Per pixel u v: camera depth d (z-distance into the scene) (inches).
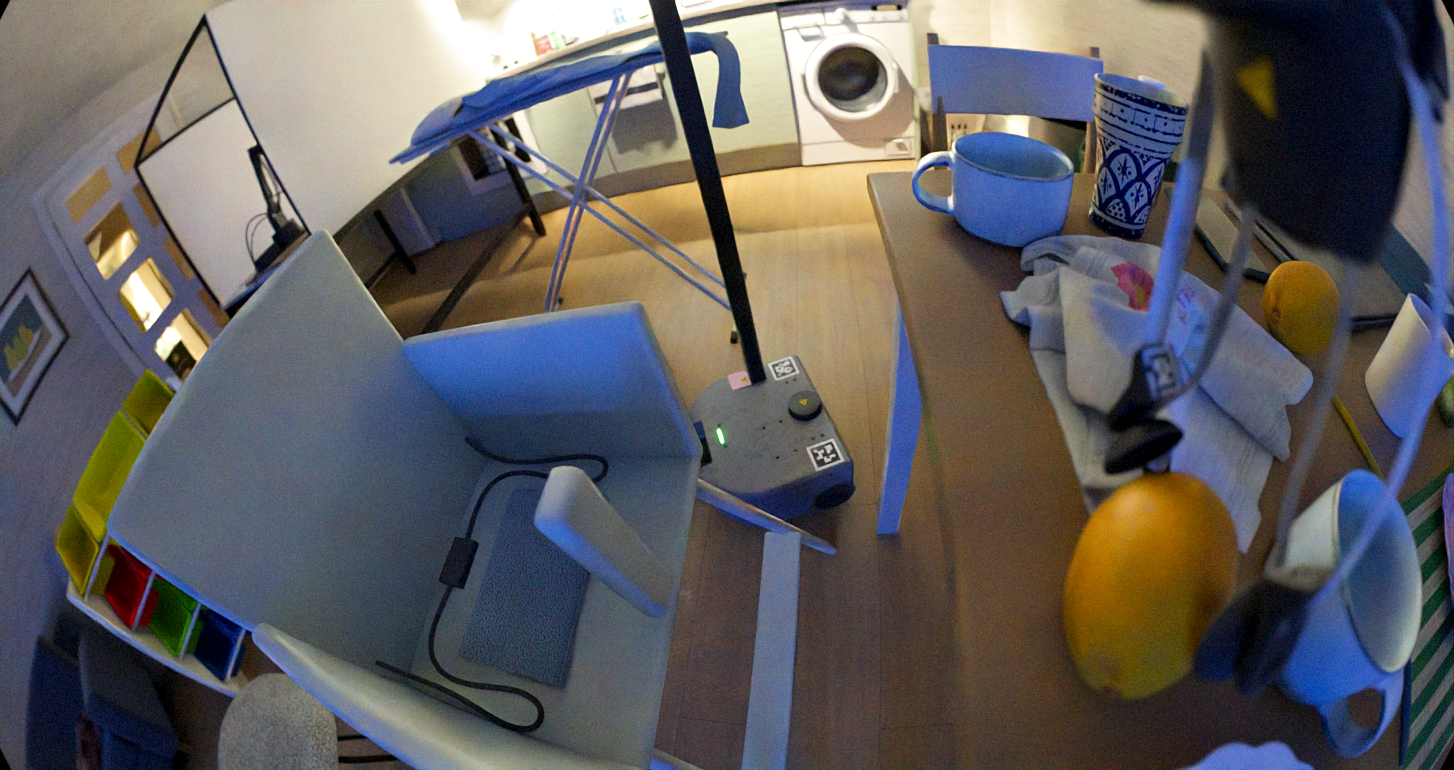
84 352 25.65
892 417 25.20
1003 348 10.07
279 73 29.00
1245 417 6.23
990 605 6.48
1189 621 3.29
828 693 28.78
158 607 24.33
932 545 34.61
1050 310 9.50
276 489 10.31
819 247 66.70
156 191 32.37
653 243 78.34
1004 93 24.93
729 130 83.14
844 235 67.70
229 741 12.52
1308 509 3.59
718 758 26.86
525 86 34.29
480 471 21.09
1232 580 3.28
